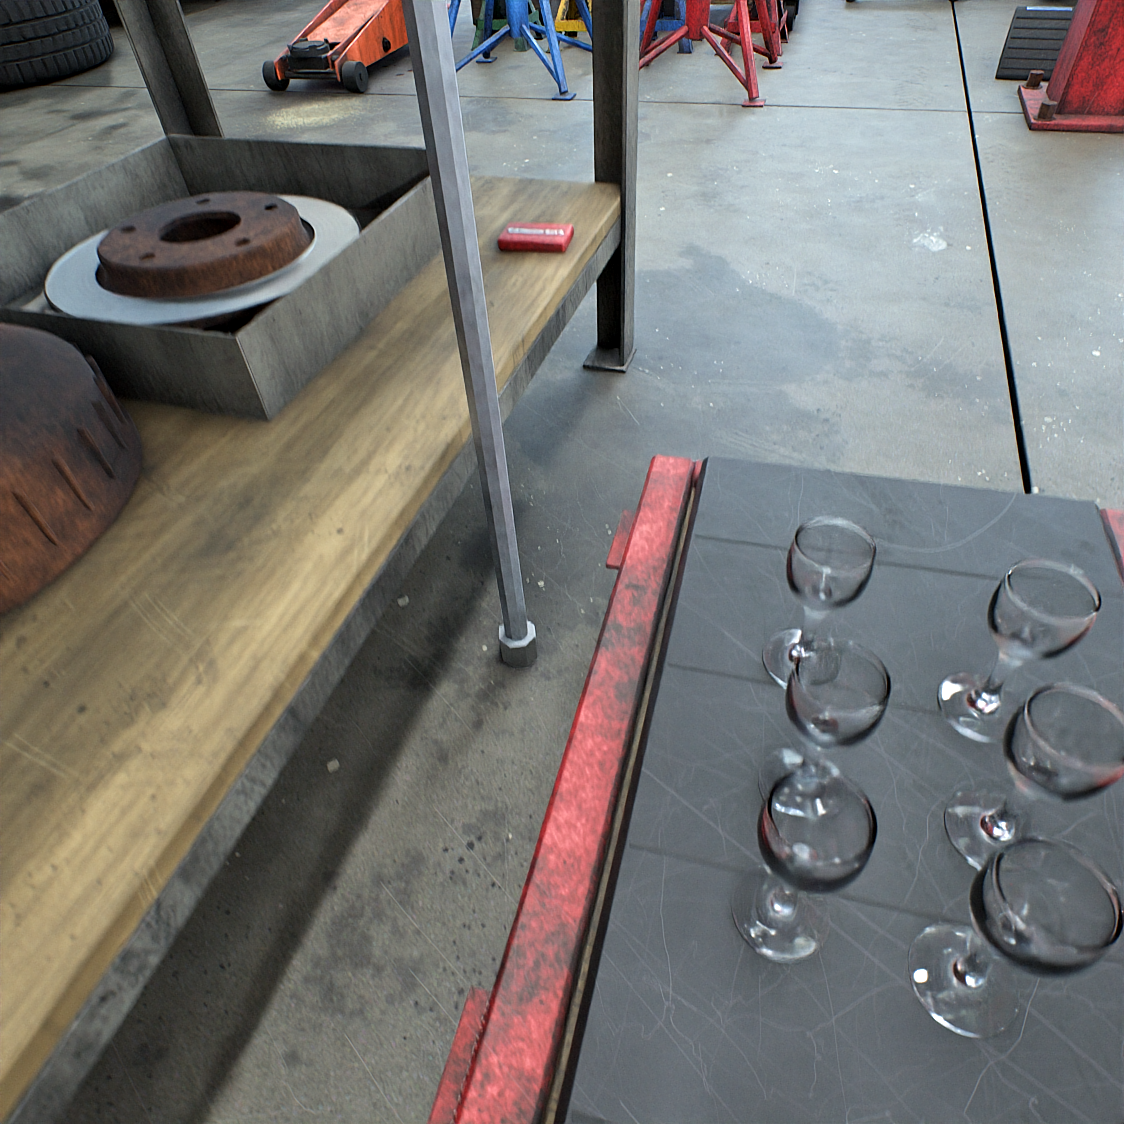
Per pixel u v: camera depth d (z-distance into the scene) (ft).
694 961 1.230
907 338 3.341
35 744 1.225
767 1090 1.103
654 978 1.216
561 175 5.046
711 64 6.892
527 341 2.128
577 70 7.003
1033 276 3.684
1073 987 1.174
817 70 6.551
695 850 1.360
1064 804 1.382
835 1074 1.112
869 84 6.163
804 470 2.096
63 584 1.485
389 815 1.879
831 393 3.072
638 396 3.133
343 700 2.133
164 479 1.709
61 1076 0.989
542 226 2.513
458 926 1.683
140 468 1.743
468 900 1.722
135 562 1.519
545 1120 1.161
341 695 2.145
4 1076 0.903
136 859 1.077
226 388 1.813
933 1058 1.119
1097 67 4.983
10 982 0.970
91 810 1.136
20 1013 0.943
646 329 3.523
